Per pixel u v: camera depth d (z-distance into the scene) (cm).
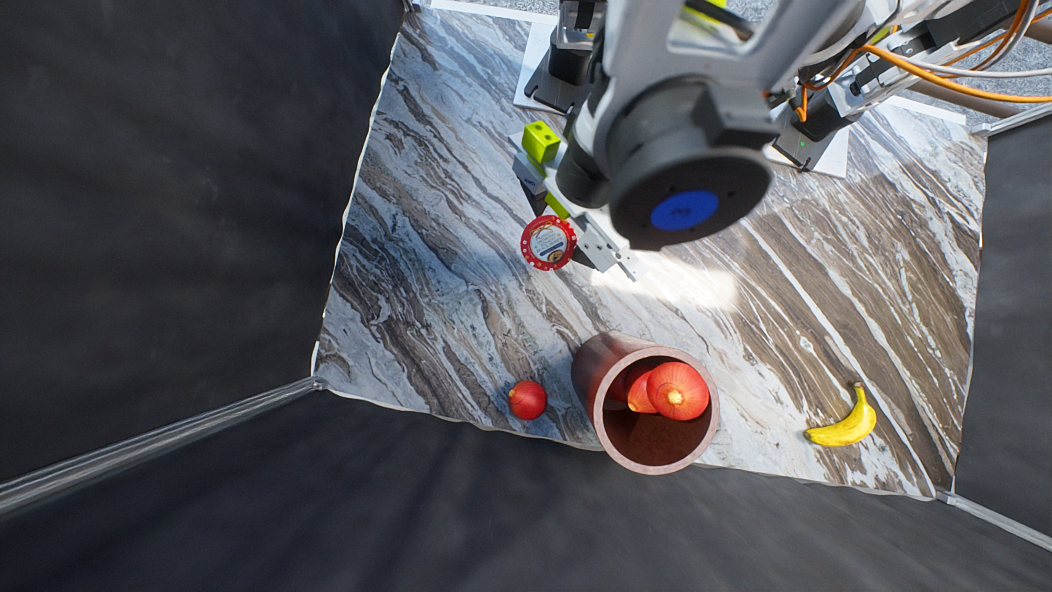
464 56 50.7
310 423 37.0
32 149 16.0
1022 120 44.3
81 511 17.9
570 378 47.7
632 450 32.6
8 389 16.8
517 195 49.2
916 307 48.0
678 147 7.8
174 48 21.9
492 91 50.3
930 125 49.9
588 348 43.1
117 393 22.7
